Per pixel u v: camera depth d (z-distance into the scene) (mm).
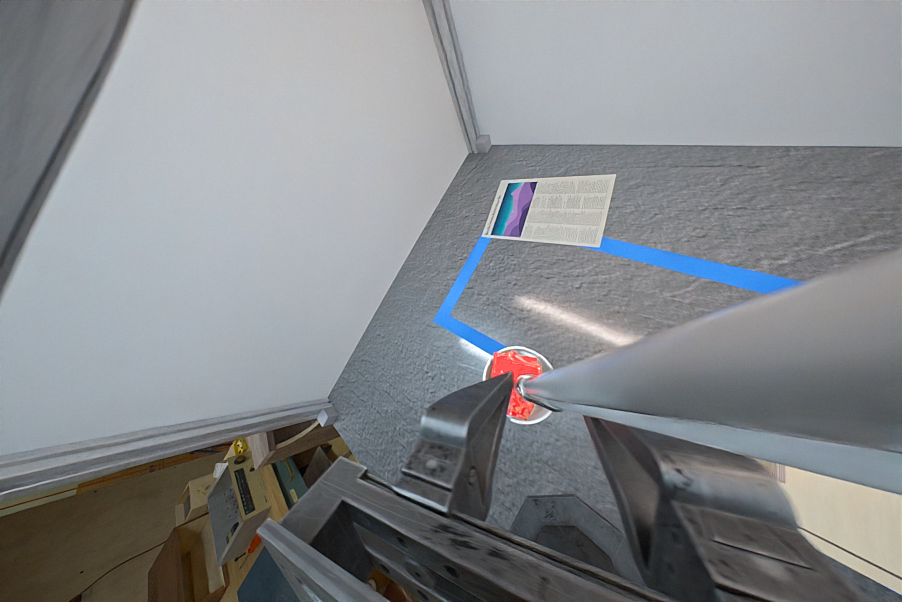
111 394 269
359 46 331
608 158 461
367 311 599
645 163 423
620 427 60
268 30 251
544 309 424
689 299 330
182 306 291
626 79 361
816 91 275
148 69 202
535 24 355
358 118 375
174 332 295
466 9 381
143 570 768
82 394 249
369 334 612
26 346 208
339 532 54
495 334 452
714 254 333
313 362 518
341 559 54
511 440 378
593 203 445
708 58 297
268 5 243
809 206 301
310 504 56
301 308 437
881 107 261
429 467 59
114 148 204
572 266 425
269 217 331
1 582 619
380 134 419
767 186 329
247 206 305
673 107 362
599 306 383
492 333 455
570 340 387
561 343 392
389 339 573
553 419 361
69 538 746
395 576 57
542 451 354
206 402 363
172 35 204
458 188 638
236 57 241
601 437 81
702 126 365
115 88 192
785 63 269
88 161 196
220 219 287
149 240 245
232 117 258
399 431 478
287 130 305
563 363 381
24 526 720
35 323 207
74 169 193
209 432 355
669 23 287
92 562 728
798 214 304
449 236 594
